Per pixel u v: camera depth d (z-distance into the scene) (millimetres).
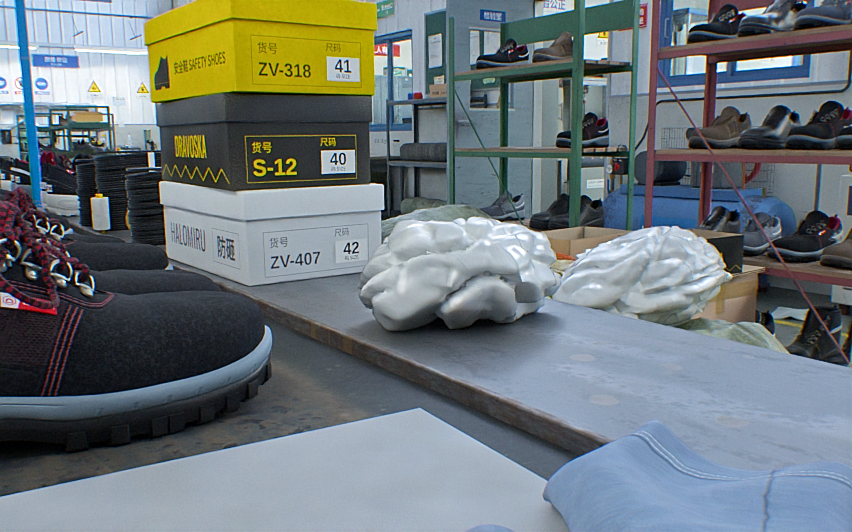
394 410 531
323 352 678
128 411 473
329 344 714
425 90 7612
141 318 491
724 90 4970
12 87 12329
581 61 3115
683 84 5257
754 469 431
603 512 311
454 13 5882
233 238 1006
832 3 2413
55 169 1909
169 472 426
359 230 1067
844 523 310
